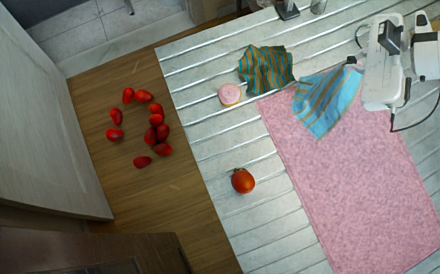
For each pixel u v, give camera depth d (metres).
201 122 0.954
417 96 0.943
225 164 0.892
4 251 0.283
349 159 0.870
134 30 1.970
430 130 0.887
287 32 1.090
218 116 0.959
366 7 1.106
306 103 0.930
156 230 1.438
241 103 0.974
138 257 0.725
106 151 1.635
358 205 0.805
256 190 0.852
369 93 0.602
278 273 0.736
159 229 1.440
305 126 0.924
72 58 1.901
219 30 1.092
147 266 0.750
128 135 1.674
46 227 1.074
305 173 0.862
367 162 0.860
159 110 1.678
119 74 1.840
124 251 0.660
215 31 1.091
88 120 1.718
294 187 0.846
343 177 0.847
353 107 0.941
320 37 1.062
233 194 0.850
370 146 0.882
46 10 1.792
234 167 0.886
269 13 1.113
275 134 0.920
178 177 1.563
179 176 1.565
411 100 0.939
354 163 0.863
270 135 0.920
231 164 0.891
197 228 1.439
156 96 1.771
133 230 1.438
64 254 0.411
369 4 1.112
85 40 1.955
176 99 0.989
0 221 0.815
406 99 0.563
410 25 1.064
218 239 1.409
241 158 0.897
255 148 0.909
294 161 0.880
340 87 0.736
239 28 1.092
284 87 0.999
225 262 1.351
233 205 0.836
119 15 2.026
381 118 0.918
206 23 1.967
